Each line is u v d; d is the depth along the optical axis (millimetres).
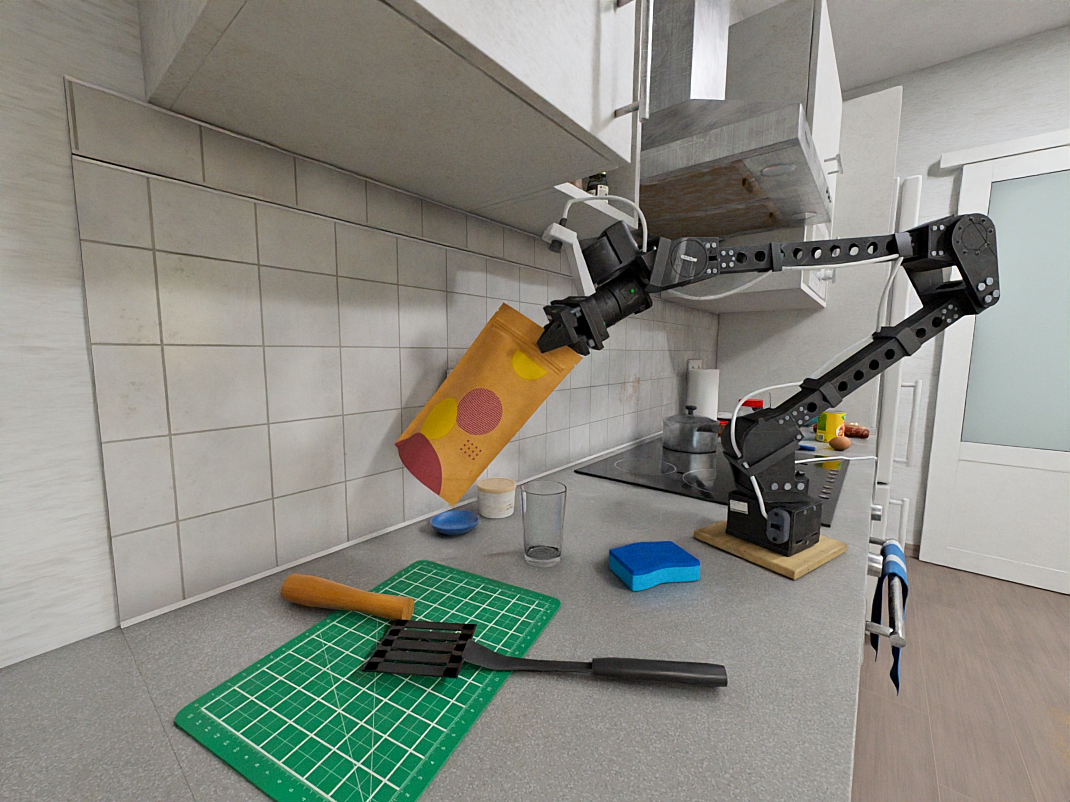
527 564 601
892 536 2602
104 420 438
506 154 559
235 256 515
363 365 652
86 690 375
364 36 350
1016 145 2119
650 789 293
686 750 322
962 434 2340
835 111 1532
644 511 802
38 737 329
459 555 626
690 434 1236
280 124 488
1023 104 2143
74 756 314
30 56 389
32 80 391
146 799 285
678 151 834
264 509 560
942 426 2382
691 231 1274
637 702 366
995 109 2203
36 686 379
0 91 378
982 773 1233
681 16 975
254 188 524
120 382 445
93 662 408
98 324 429
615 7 526
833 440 1319
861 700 1490
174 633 450
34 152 395
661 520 760
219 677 391
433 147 541
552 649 430
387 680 385
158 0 392
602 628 463
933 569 2396
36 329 404
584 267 582
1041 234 2108
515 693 375
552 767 308
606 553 635
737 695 374
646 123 993
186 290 481
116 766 307
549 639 445
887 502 1701
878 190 1634
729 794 290
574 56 469
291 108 455
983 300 595
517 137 514
